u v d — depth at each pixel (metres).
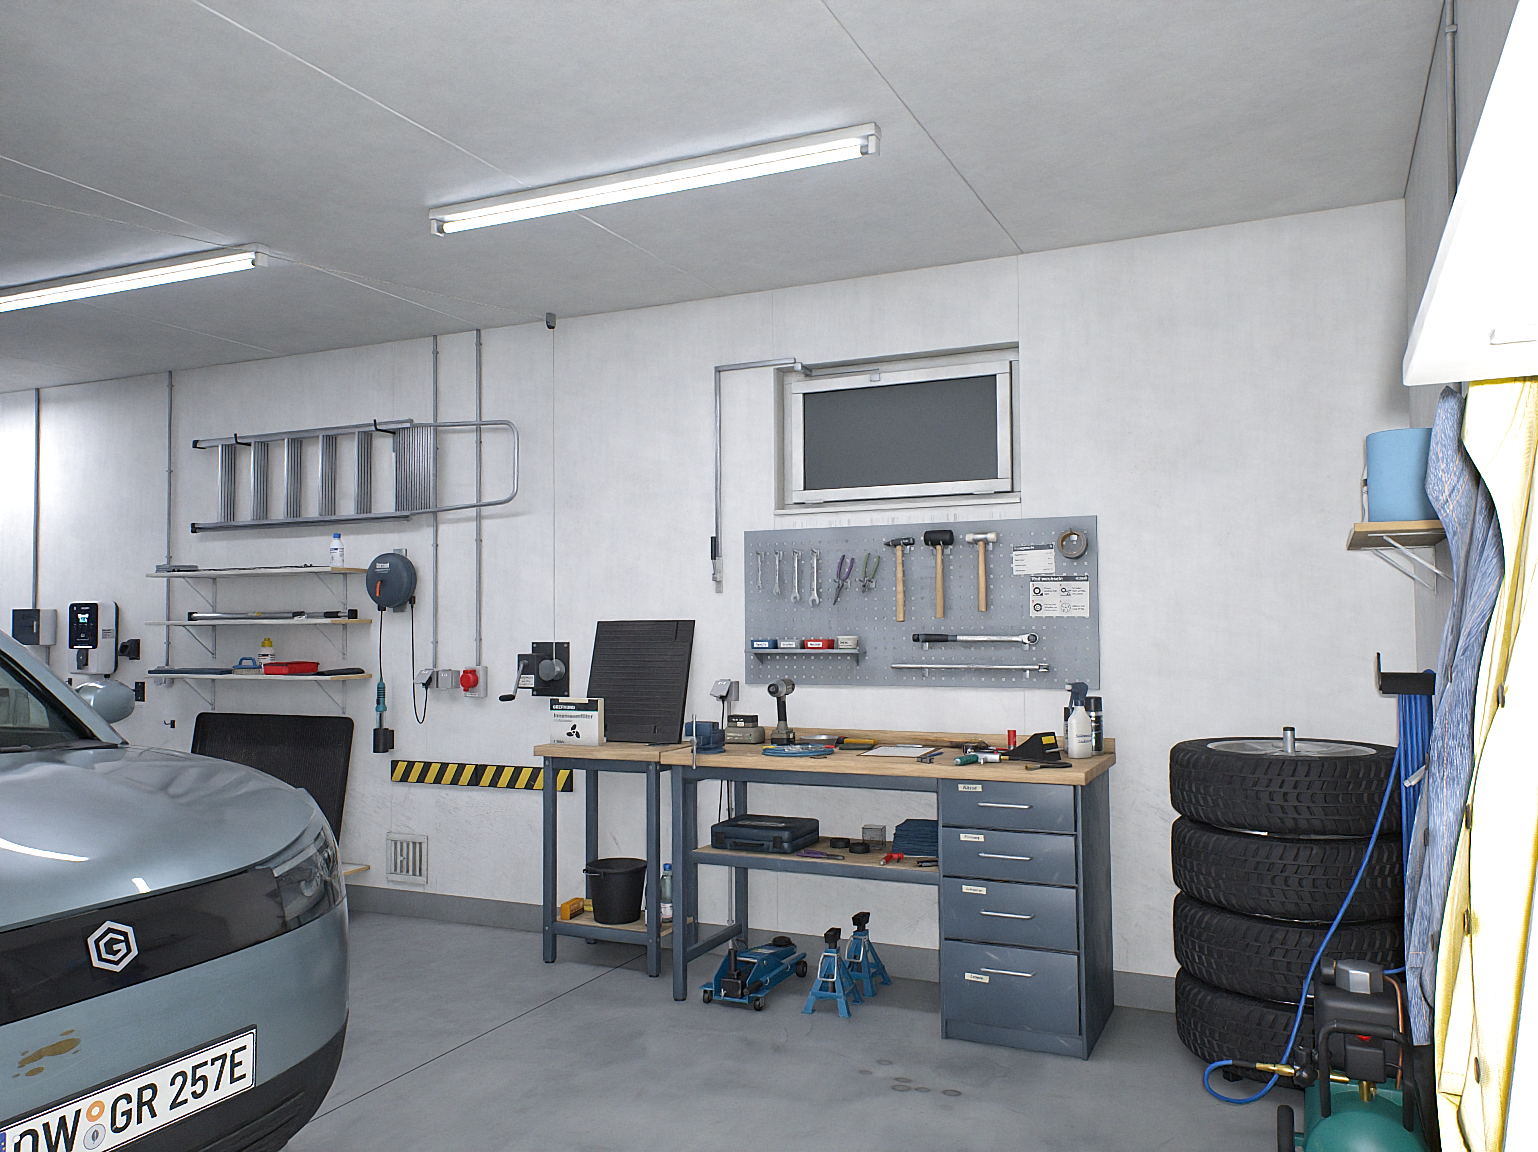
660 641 4.908
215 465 6.101
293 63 2.862
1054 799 3.664
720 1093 3.385
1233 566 4.021
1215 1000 3.420
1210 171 3.586
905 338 4.543
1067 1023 3.627
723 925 4.791
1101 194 3.765
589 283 4.687
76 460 6.552
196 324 5.297
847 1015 4.021
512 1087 3.446
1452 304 0.602
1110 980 4.046
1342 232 3.916
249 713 5.944
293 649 5.833
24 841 2.249
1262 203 3.867
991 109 3.135
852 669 4.576
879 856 4.160
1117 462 4.193
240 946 2.366
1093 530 4.207
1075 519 4.235
